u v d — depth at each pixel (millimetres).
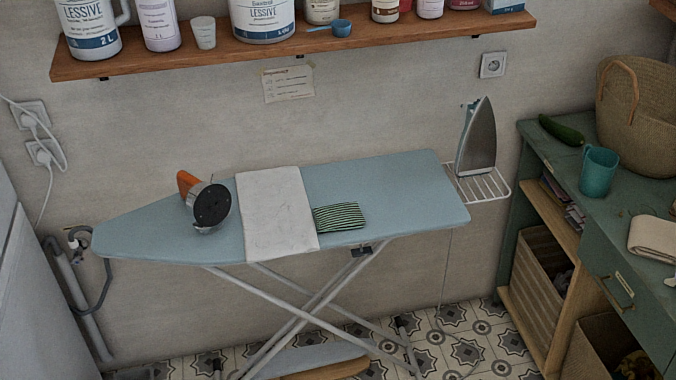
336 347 2338
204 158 1898
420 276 2492
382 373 2389
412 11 1658
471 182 2234
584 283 1962
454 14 1643
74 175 1827
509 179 2271
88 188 1866
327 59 1789
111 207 1928
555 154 1947
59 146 1713
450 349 2474
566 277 2490
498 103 2039
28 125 1658
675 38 2045
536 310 2308
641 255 1603
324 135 1952
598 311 2084
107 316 2214
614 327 2119
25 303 1698
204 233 1704
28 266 1763
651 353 1573
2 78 1599
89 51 1422
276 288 2334
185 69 1704
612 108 1814
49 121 1695
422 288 2542
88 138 1763
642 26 1985
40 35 1556
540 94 2058
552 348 2172
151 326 2300
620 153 1868
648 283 1535
